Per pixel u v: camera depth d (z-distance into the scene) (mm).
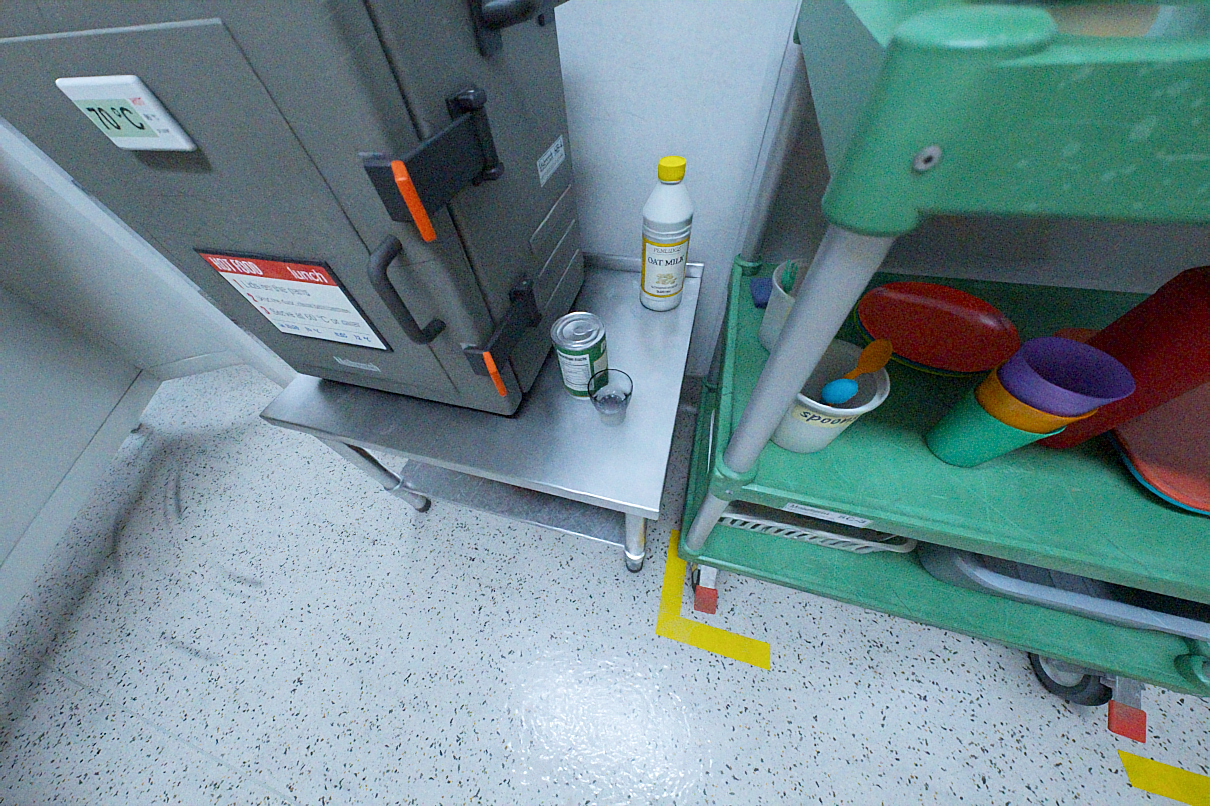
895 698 691
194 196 333
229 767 706
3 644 874
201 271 433
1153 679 535
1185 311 289
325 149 261
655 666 749
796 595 806
